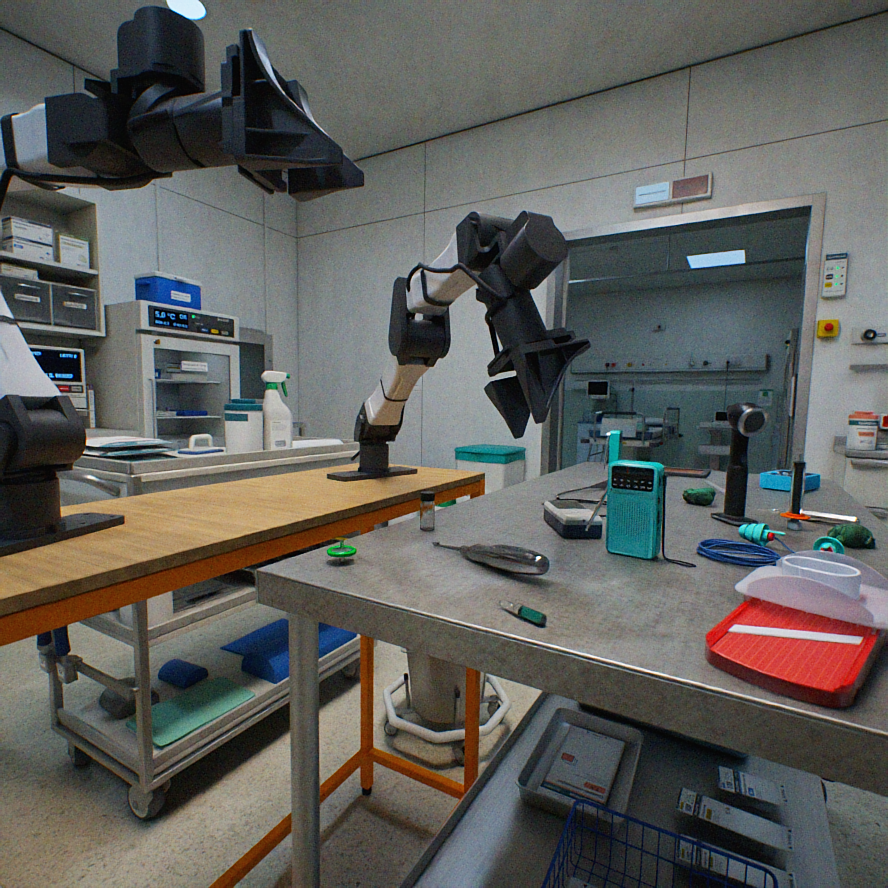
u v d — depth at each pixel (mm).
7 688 1917
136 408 2832
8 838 1269
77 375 2809
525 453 3587
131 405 2855
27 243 2602
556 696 1394
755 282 6516
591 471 1425
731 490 817
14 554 519
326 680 2010
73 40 2786
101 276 2859
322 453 1714
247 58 414
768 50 2725
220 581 1646
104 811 1357
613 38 2707
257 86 420
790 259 4195
